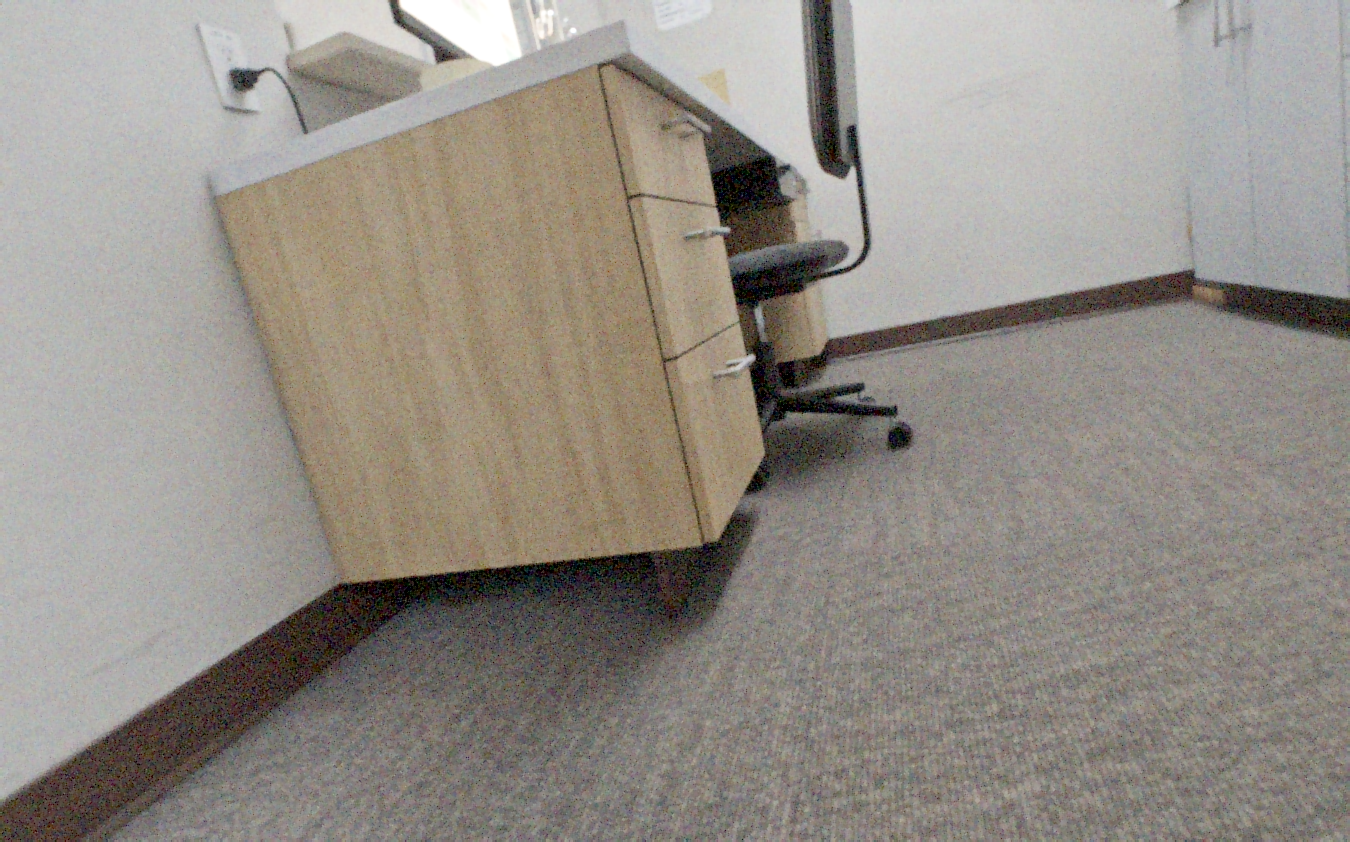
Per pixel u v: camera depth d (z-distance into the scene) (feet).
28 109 2.735
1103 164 8.112
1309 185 5.153
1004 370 6.732
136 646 2.819
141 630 2.845
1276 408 4.161
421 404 3.379
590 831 2.078
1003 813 1.813
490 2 4.415
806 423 6.446
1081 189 8.230
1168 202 8.031
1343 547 2.625
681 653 2.956
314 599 3.649
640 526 3.217
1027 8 7.947
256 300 3.496
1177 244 8.105
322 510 3.711
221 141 3.529
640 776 2.264
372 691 3.249
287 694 3.379
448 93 2.963
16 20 2.741
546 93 2.850
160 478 3.004
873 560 3.401
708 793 2.121
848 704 2.382
